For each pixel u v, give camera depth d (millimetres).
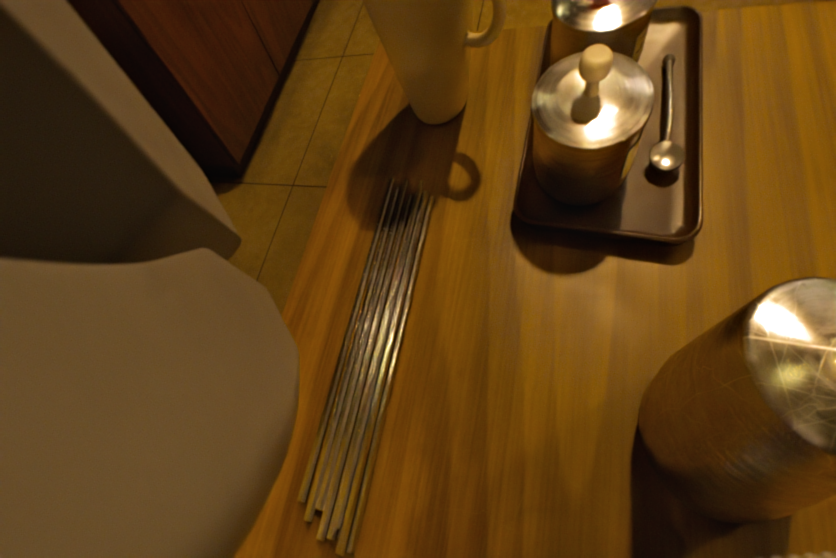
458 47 299
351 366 284
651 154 279
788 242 242
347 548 235
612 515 212
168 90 1227
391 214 330
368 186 354
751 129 278
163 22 1127
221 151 1409
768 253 243
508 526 222
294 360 61
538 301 270
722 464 158
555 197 287
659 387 197
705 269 249
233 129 1408
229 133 1393
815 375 126
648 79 245
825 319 131
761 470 143
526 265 283
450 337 277
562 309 263
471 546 223
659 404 193
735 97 292
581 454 227
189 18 1203
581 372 245
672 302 246
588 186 263
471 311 280
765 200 256
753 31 310
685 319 241
